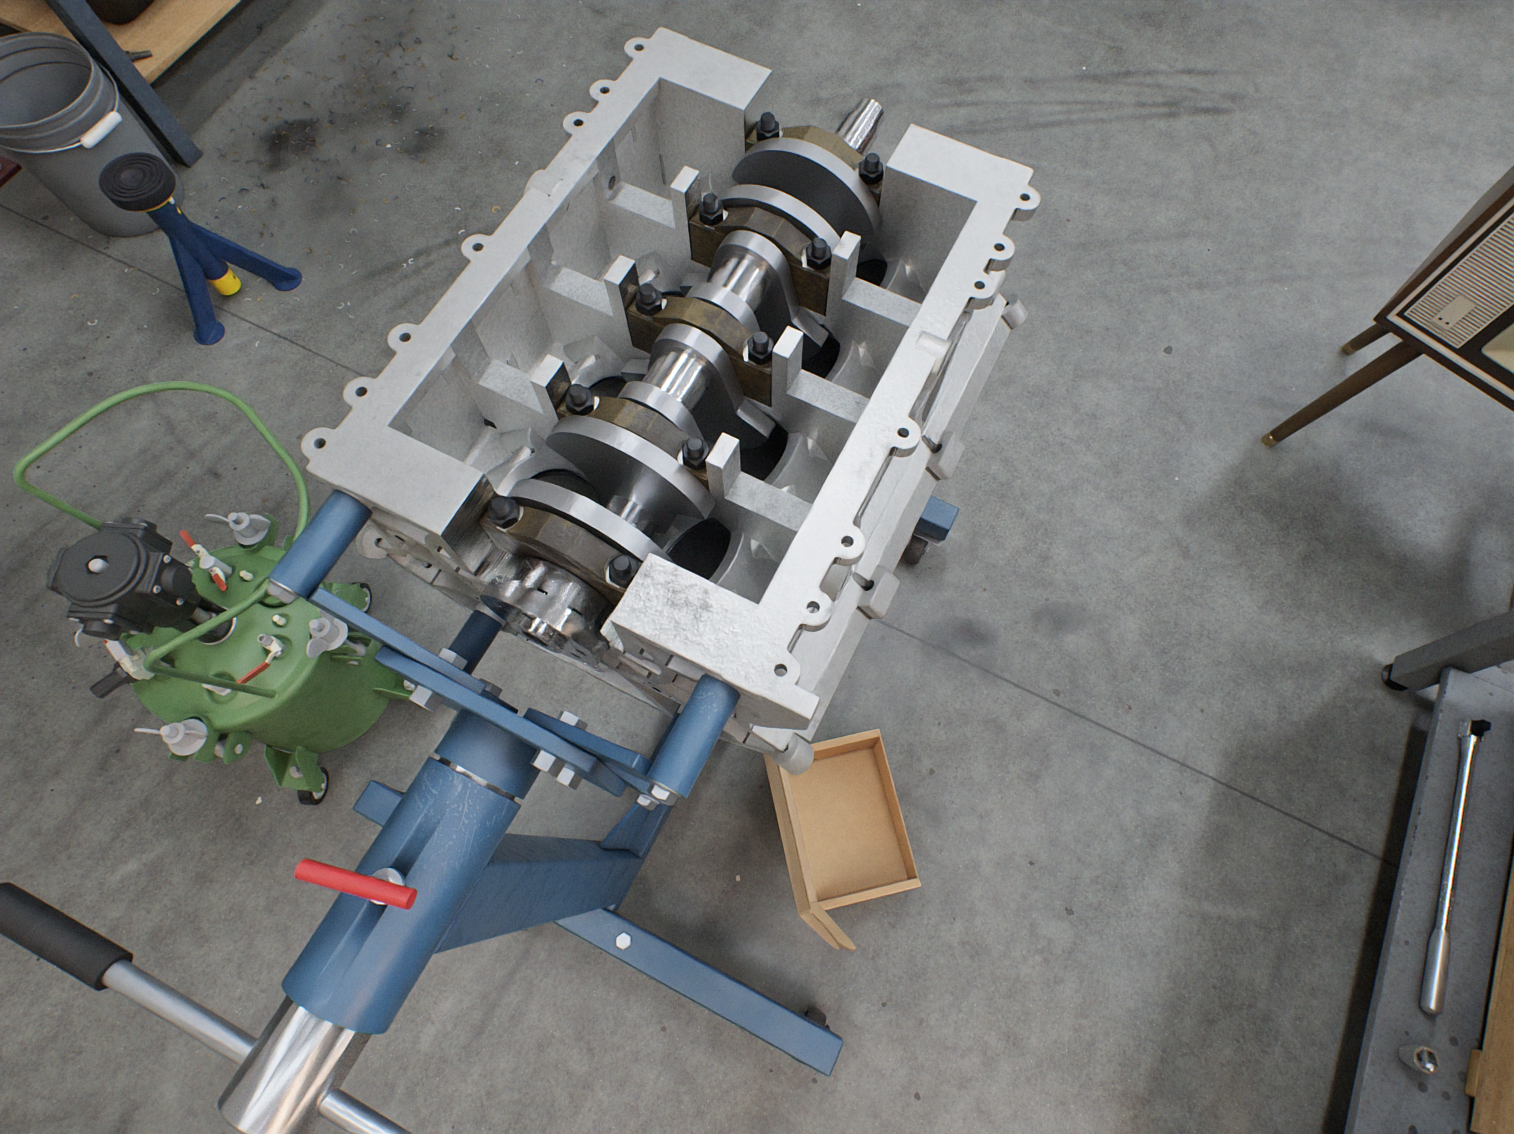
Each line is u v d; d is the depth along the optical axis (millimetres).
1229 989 1393
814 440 700
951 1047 1354
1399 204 2002
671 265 758
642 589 549
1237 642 1606
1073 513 1694
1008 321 820
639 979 1378
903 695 1555
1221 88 2125
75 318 1804
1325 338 1861
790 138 702
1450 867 1298
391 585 1608
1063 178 2008
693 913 1415
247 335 1799
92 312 1810
